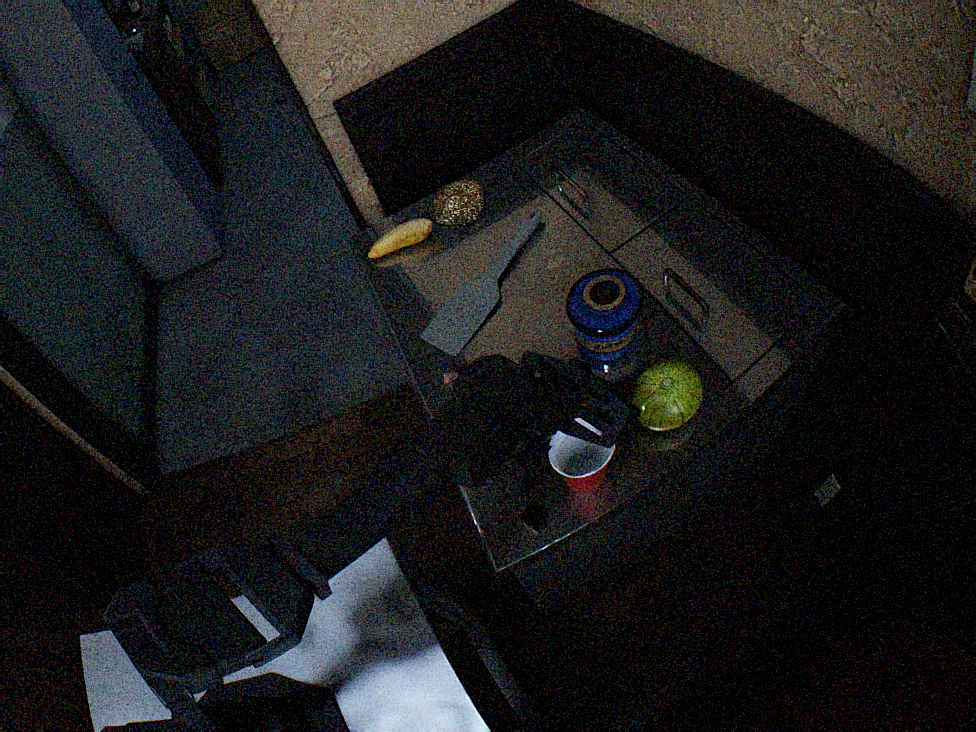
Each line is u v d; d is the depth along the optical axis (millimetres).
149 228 2495
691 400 459
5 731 618
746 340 508
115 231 2484
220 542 1285
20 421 1282
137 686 413
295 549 302
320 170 2823
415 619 416
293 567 291
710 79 669
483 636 666
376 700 318
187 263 2573
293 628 238
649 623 493
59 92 2269
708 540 608
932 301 210
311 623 461
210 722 242
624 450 502
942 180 238
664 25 765
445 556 992
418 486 333
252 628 242
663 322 625
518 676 560
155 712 363
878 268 359
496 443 342
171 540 1341
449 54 1144
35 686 857
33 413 1366
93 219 2348
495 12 1149
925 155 276
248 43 4682
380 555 521
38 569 997
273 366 1855
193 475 1552
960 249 164
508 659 628
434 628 410
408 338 859
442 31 1149
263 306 2157
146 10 3570
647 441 492
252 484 1443
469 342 791
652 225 775
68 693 831
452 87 1182
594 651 514
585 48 1043
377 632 418
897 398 220
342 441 1460
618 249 779
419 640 385
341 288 2052
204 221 2518
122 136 2351
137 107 2445
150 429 1763
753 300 548
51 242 1917
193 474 1556
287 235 2493
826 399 446
